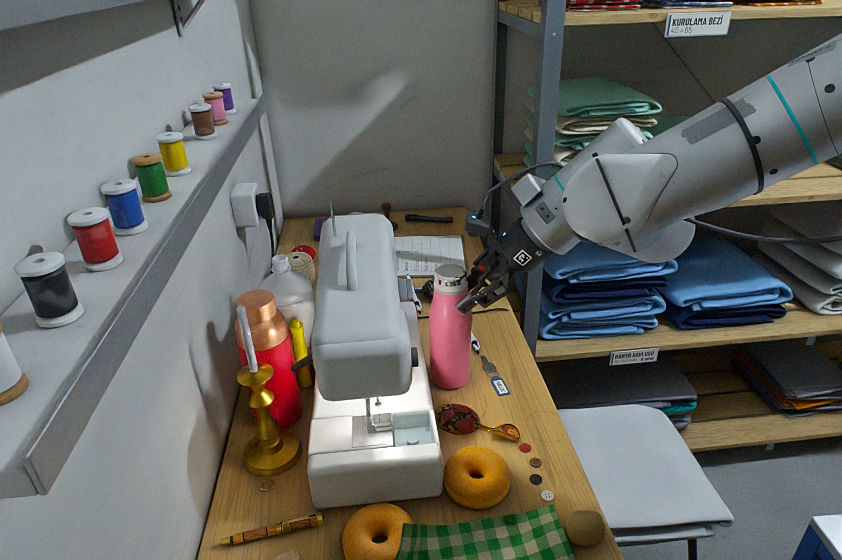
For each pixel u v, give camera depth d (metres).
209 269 0.886
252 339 0.823
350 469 0.737
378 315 0.696
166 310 0.694
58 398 0.306
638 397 1.648
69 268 0.439
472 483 0.760
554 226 0.794
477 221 0.842
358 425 0.799
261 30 1.414
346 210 1.673
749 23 1.531
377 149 1.593
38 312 0.362
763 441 1.695
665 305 1.474
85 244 0.422
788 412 1.776
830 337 2.127
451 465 0.789
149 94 0.690
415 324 1.017
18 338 0.357
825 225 1.555
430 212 1.666
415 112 1.554
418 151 1.609
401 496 0.770
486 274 0.871
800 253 1.595
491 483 0.760
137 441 0.585
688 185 0.584
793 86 0.527
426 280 1.319
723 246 1.678
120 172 0.594
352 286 0.747
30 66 0.444
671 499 1.079
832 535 0.786
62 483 0.445
